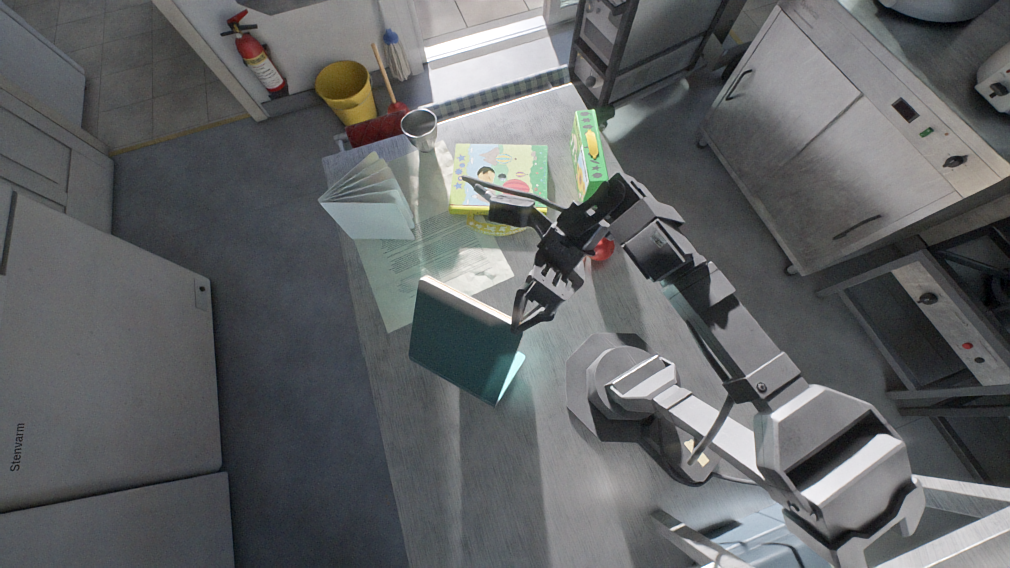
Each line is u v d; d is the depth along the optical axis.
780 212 1.643
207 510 1.329
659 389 0.533
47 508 0.903
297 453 1.533
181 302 1.563
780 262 1.752
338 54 2.013
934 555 0.319
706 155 1.984
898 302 1.663
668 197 1.901
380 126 0.973
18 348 0.969
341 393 1.613
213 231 1.932
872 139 1.221
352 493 1.473
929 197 1.129
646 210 0.331
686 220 1.850
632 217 0.340
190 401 1.441
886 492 0.283
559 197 0.870
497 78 2.241
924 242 1.654
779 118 1.483
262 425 1.578
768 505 0.635
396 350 0.755
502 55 2.309
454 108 0.999
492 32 2.382
